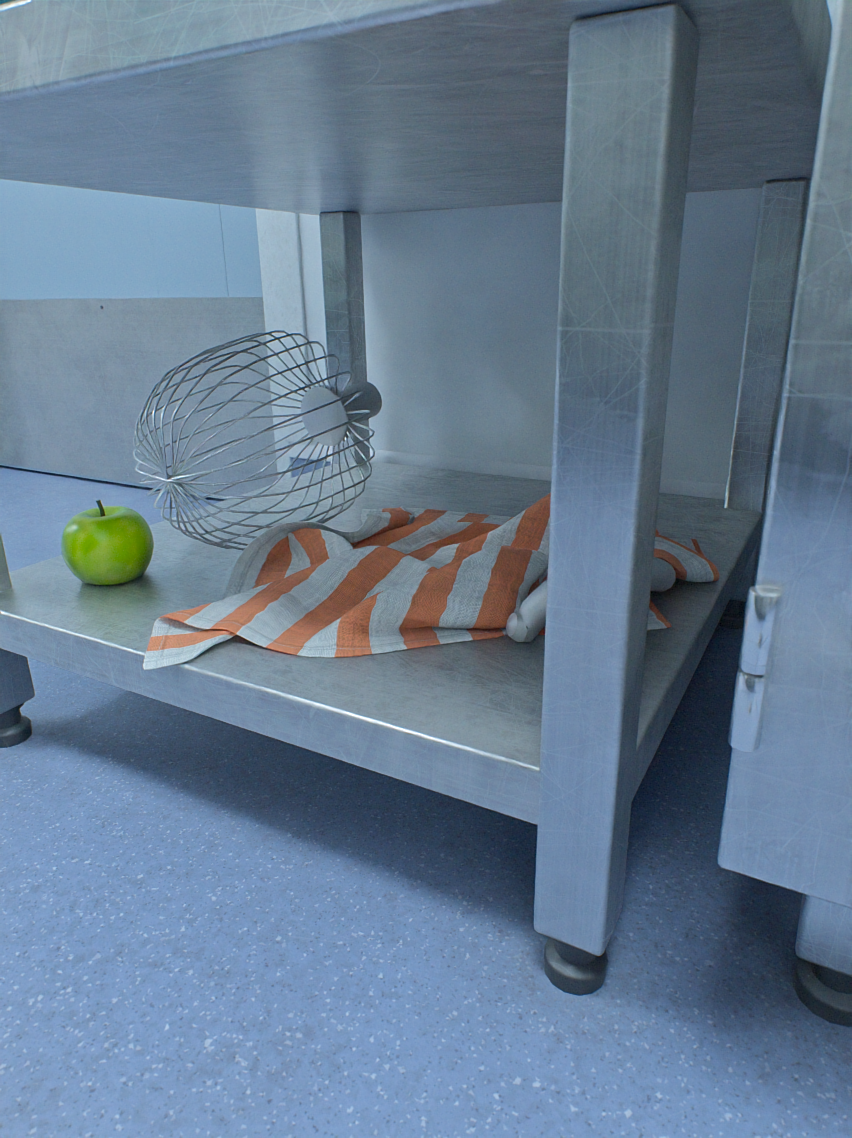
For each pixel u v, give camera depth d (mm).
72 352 1495
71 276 1435
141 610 588
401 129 468
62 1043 402
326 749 458
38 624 570
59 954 456
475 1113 365
